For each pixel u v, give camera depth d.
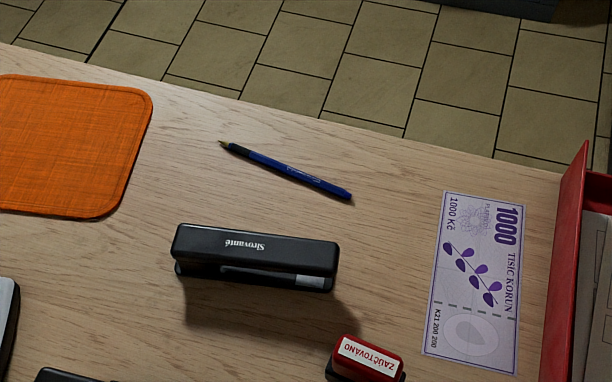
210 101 0.639
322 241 0.501
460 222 0.557
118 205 0.577
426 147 0.602
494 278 0.529
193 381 0.491
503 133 1.531
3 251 0.556
